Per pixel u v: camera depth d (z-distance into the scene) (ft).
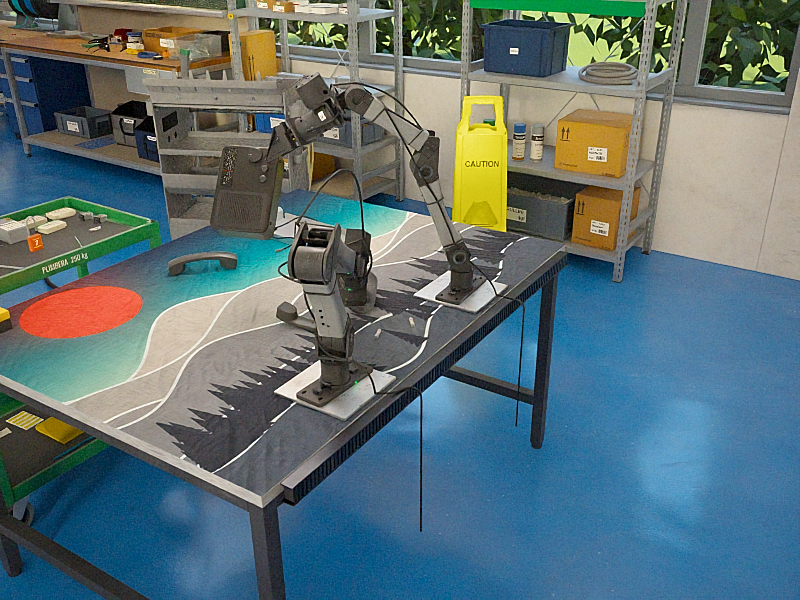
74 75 22.153
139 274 7.730
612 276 13.890
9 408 9.256
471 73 13.754
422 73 16.319
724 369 11.027
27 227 7.914
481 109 15.925
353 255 5.649
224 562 7.797
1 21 23.651
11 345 6.462
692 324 12.241
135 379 5.968
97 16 20.898
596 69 13.457
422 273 7.702
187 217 13.370
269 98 11.874
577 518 8.324
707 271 14.051
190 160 13.765
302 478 4.913
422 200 17.608
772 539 8.038
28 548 7.132
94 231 8.514
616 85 12.663
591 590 7.441
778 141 13.041
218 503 8.580
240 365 6.142
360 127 16.208
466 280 7.143
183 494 8.719
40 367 6.141
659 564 7.734
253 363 6.168
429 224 8.930
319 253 4.916
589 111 13.964
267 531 4.946
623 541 8.017
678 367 11.083
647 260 14.520
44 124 21.777
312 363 6.160
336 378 5.695
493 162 12.823
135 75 17.310
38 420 9.040
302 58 17.969
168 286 7.473
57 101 21.918
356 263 5.731
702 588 7.459
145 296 7.279
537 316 12.523
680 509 8.443
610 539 8.043
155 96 12.128
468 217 13.075
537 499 8.597
